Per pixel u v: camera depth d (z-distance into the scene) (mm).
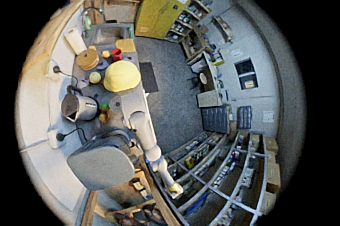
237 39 754
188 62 2113
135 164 1042
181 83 1911
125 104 221
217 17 676
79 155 137
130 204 376
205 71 2025
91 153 160
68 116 196
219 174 696
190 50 1833
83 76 339
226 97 1430
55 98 156
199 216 359
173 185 233
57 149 124
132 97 236
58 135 135
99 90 410
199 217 344
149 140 249
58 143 129
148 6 531
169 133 1713
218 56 1295
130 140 482
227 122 1481
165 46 1713
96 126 401
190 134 2041
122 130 467
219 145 1287
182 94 1913
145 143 243
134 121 227
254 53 584
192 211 422
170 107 1732
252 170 515
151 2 449
